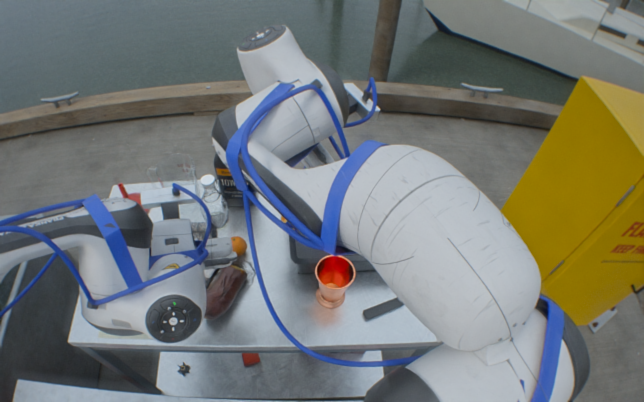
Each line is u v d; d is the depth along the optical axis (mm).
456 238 233
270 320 829
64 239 388
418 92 2341
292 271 891
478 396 238
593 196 956
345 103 433
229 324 824
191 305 451
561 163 1099
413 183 264
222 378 1380
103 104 2304
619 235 934
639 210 822
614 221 876
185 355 1423
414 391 249
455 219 238
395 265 267
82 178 2194
